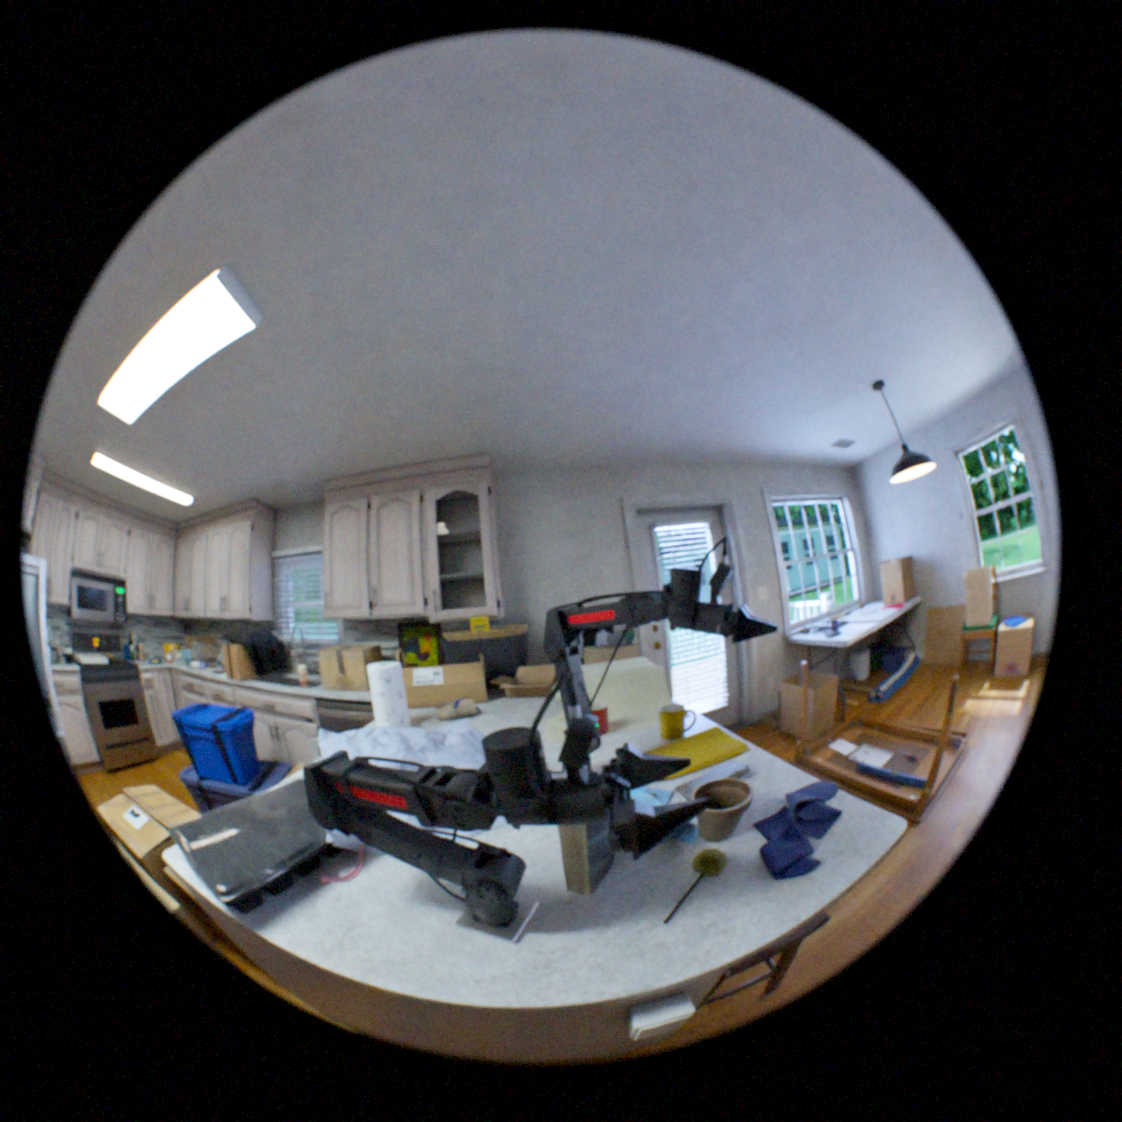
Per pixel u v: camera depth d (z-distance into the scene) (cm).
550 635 75.4
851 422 173.2
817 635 207.5
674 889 26.5
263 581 217.8
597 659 165.3
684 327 110.5
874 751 99.8
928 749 61.0
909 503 189.7
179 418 87.7
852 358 103.1
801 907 11.7
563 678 29.3
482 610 204.4
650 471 261.7
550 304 99.6
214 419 104.6
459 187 46.9
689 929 17.2
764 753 58.9
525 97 18.6
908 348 72.8
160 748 102.6
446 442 197.3
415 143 28.4
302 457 174.0
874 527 249.4
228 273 39.7
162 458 106.0
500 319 105.0
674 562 252.6
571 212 59.6
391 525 212.0
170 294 29.0
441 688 148.5
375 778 30.2
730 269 74.6
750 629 47.4
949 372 65.4
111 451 64.0
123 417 51.0
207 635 216.9
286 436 146.3
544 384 151.4
